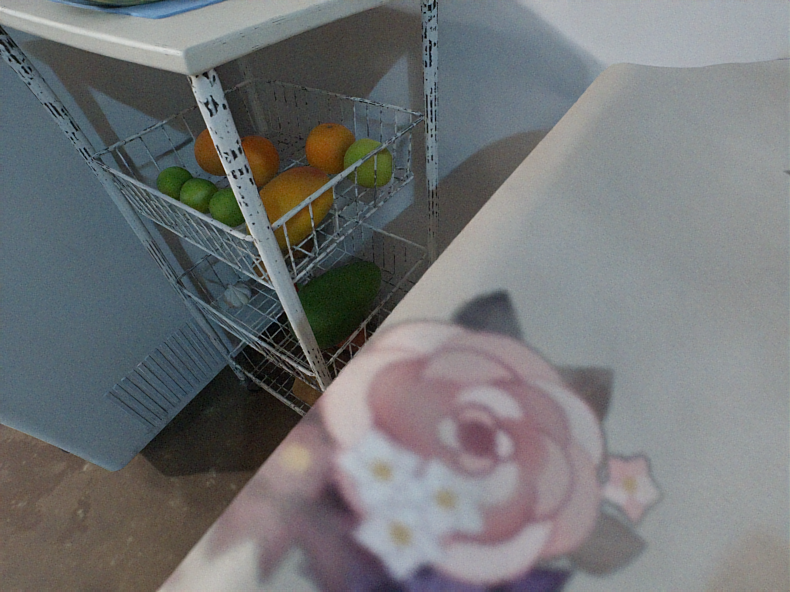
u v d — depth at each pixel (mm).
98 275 616
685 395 108
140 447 820
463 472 90
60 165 513
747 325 125
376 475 86
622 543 84
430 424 94
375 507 82
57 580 716
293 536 76
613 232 145
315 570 74
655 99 224
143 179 621
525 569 80
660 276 136
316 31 571
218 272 843
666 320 124
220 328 910
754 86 260
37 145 484
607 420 102
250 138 519
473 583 77
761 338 121
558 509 88
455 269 124
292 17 260
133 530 773
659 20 352
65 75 480
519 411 100
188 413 953
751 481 92
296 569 73
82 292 603
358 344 873
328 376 527
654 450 98
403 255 847
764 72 277
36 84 405
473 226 136
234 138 270
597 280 130
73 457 873
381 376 100
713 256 146
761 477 93
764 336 122
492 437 95
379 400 96
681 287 134
